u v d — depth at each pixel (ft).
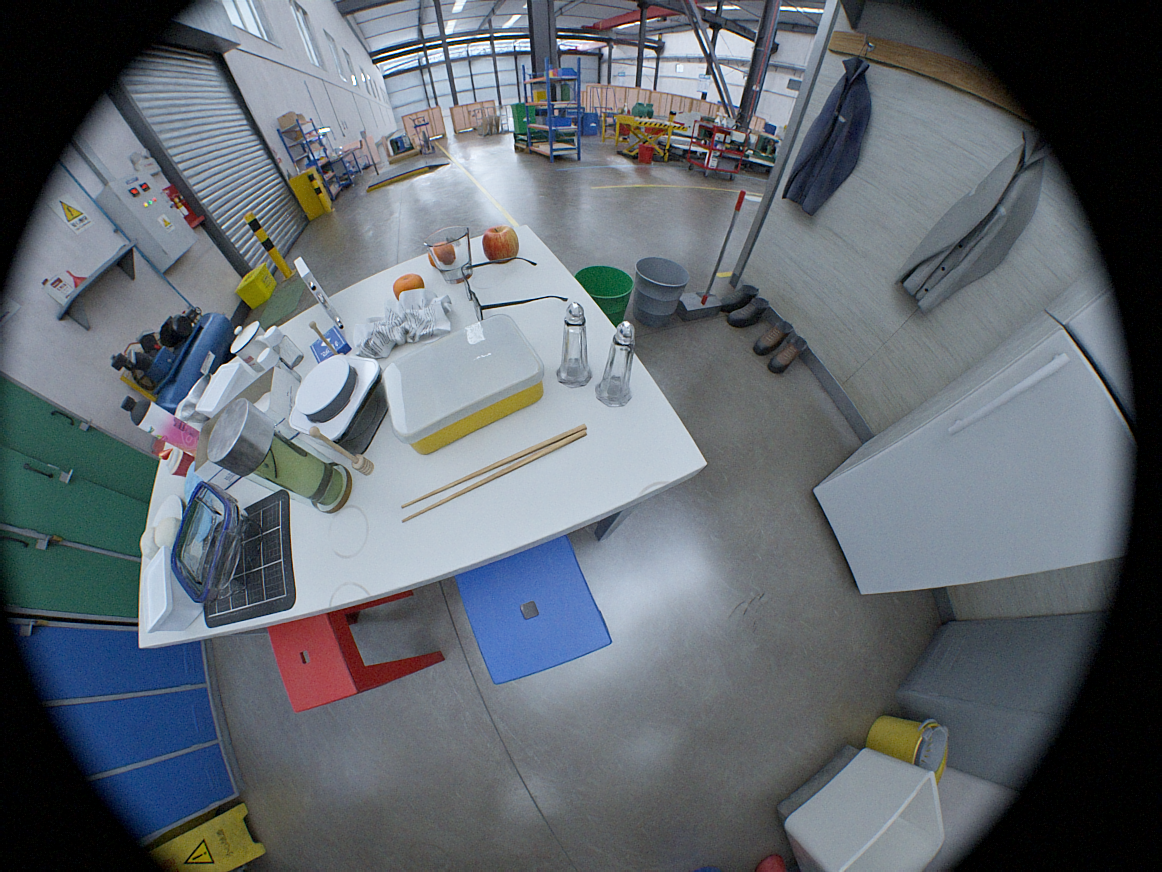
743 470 3.578
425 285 1.656
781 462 3.600
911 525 1.783
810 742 1.860
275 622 0.836
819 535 3.101
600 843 1.571
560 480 1.064
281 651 1.445
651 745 2.196
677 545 3.217
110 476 1.414
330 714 2.231
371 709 2.345
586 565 3.170
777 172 2.915
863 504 2.427
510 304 1.323
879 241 2.095
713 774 1.912
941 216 1.135
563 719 2.405
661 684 2.530
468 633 2.850
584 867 1.383
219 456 0.502
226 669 2.214
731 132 7.697
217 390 1.135
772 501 3.367
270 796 1.358
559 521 1.001
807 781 1.577
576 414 1.181
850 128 1.426
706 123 7.743
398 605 2.966
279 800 1.368
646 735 2.261
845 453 3.605
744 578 2.980
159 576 0.618
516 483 1.064
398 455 1.127
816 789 1.384
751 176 11.771
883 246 2.078
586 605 1.700
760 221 3.845
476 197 8.291
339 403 0.985
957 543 1.236
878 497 2.199
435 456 1.120
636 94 16.976
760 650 2.570
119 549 1.331
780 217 3.426
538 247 1.792
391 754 2.087
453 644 2.789
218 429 0.544
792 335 4.453
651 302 4.239
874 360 2.996
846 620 2.530
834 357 3.745
